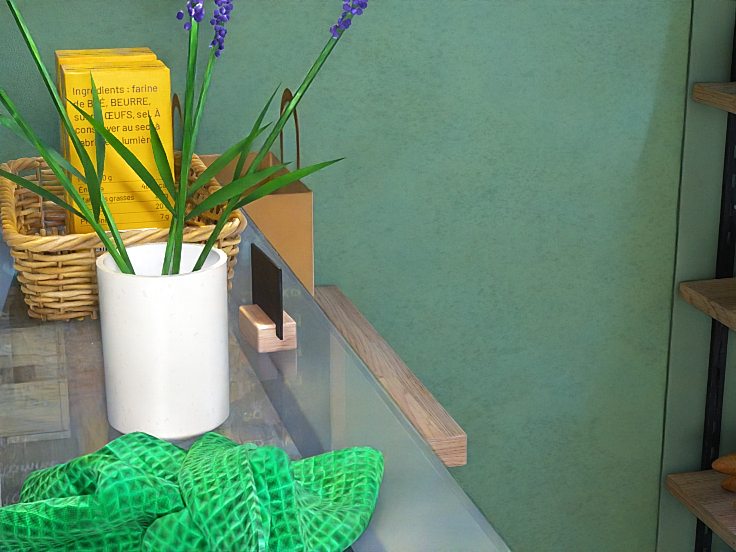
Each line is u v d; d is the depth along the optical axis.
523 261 2.269
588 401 2.378
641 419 2.417
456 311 2.262
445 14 2.115
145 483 0.617
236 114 2.071
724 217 2.319
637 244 2.317
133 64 1.002
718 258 2.348
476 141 2.187
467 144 2.185
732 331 2.404
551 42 2.174
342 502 0.687
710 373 2.406
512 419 2.347
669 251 2.337
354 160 2.142
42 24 1.960
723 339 2.386
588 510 2.441
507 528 2.406
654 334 2.375
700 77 2.249
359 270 2.195
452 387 2.299
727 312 2.182
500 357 2.307
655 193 2.299
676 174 2.300
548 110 2.205
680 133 2.280
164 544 0.613
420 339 2.258
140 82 0.977
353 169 2.145
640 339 2.371
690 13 2.225
